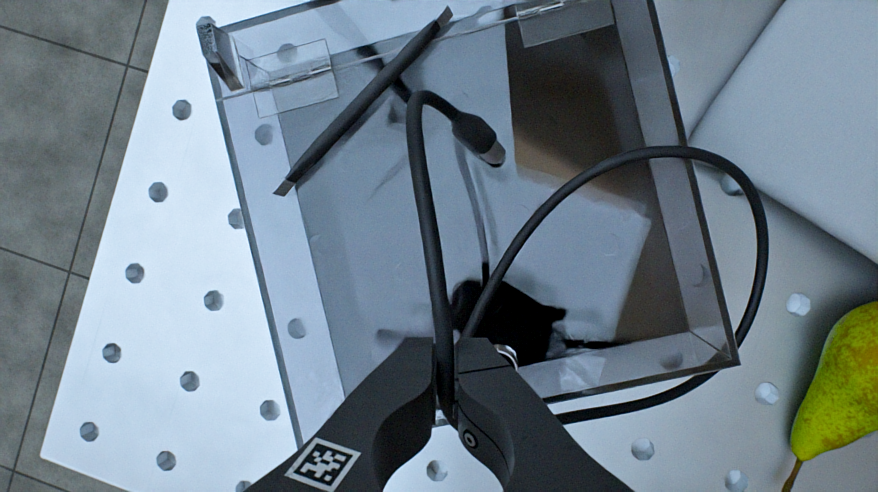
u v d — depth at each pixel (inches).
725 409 13.86
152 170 15.21
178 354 15.24
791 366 13.69
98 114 47.48
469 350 7.32
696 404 13.93
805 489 13.72
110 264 15.38
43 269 48.25
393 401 6.58
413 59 11.11
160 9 46.76
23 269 48.44
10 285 48.58
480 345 7.41
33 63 47.97
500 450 6.56
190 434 15.25
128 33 47.07
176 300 15.21
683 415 13.96
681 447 13.98
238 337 15.06
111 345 15.74
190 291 15.17
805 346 13.65
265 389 15.02
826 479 13.66
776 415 13.75
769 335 13.73
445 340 7.08
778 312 13.70
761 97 12.52
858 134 12.00
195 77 15.04
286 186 11.39
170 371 15.27
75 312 48.04
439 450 14.59
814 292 13.61
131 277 15.56
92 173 47.64
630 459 14.11
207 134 15.03
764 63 12.56
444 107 9.59
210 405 15.18
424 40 10.94
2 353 48.79
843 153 12.01
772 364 13.73
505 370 7.02
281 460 15.01
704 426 13.92
